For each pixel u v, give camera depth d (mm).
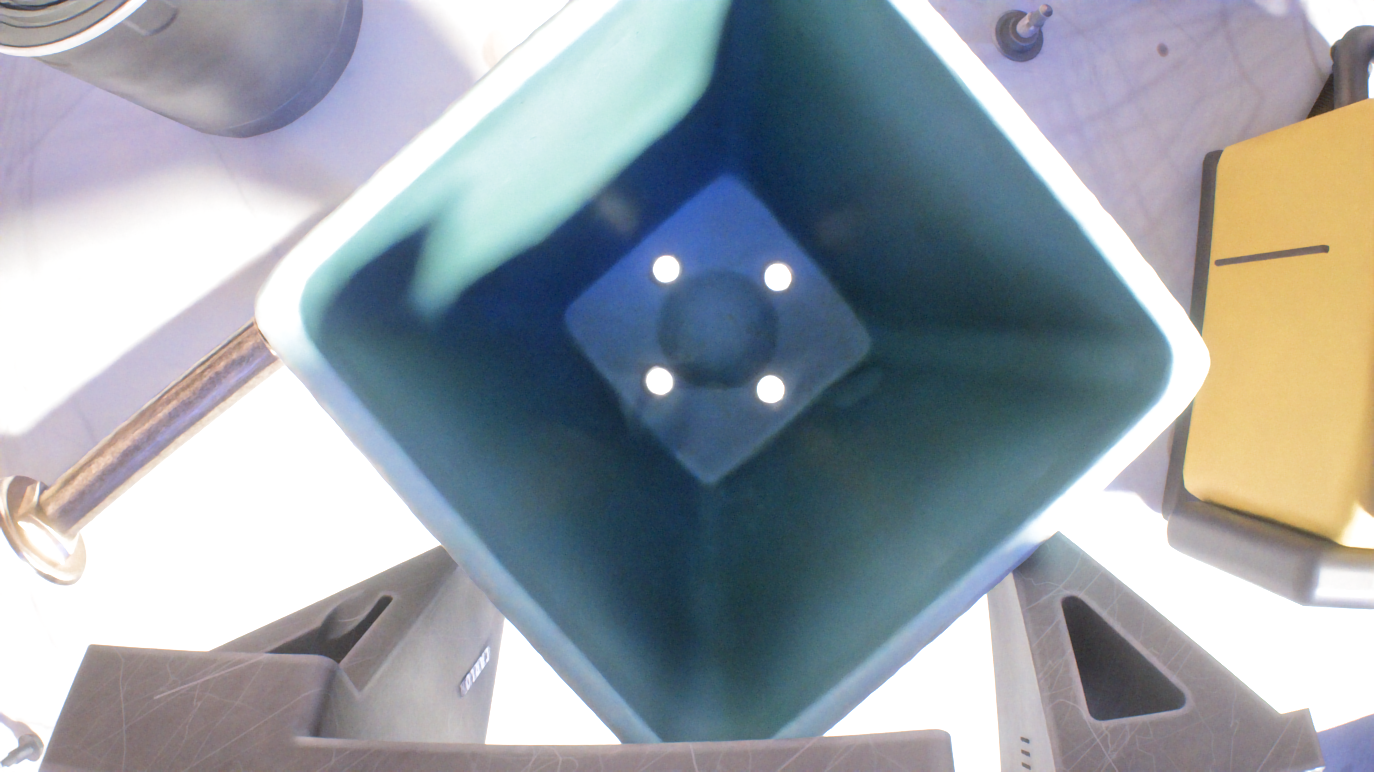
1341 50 230
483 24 293
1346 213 203
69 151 295
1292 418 221
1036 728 103
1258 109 292
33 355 297
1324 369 209
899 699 298
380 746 81
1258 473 234
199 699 86
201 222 295
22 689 300
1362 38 226
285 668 88
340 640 113
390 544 297
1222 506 261
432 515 115
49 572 265
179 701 86
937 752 73
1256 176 250
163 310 296
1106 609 109
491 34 293
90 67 193
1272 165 241
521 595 116
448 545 115
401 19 293
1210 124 292
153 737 83
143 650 91
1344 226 204
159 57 202
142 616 299
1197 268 288
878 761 74
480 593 133
